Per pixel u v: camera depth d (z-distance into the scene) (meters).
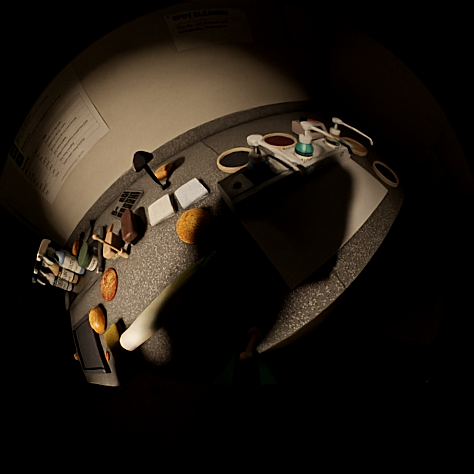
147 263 0.270
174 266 0.254
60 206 0.264
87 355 0.172
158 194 0.364
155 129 0.355
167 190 0.361
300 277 0.199
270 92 0.400
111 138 0.275
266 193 0.242
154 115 0.310
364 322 0.722
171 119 0.357
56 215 0.264
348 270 0.189
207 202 0.306
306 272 0.200
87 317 0.219
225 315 0.202
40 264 0.139
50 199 0.204
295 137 0.374
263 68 0.282
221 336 0.188
